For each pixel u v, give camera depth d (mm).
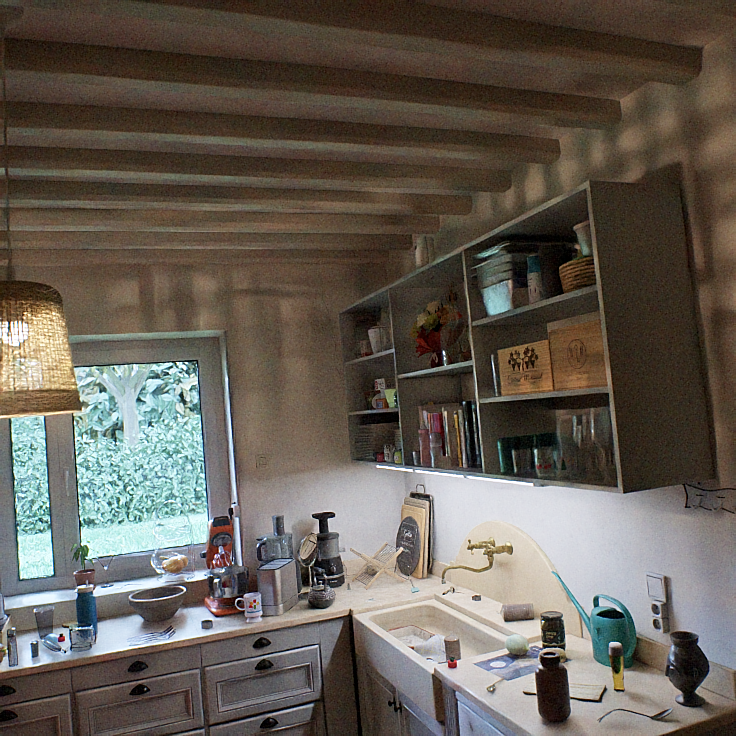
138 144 2374
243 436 3935
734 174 1936
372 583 3707
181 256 3825
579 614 2669
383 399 3644
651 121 2216
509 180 2981
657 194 2083
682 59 1988
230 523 3632
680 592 2213
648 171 2243
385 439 3881
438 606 3351
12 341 1381
